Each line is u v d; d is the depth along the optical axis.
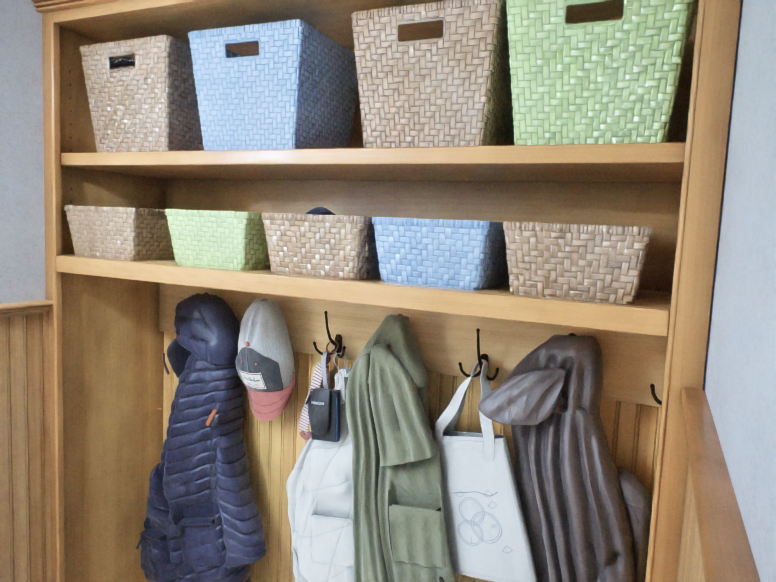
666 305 0.944
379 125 1.110
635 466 1.262
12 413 1.404
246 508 1.562
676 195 1.195
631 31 0.903
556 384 1.179
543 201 1.307
